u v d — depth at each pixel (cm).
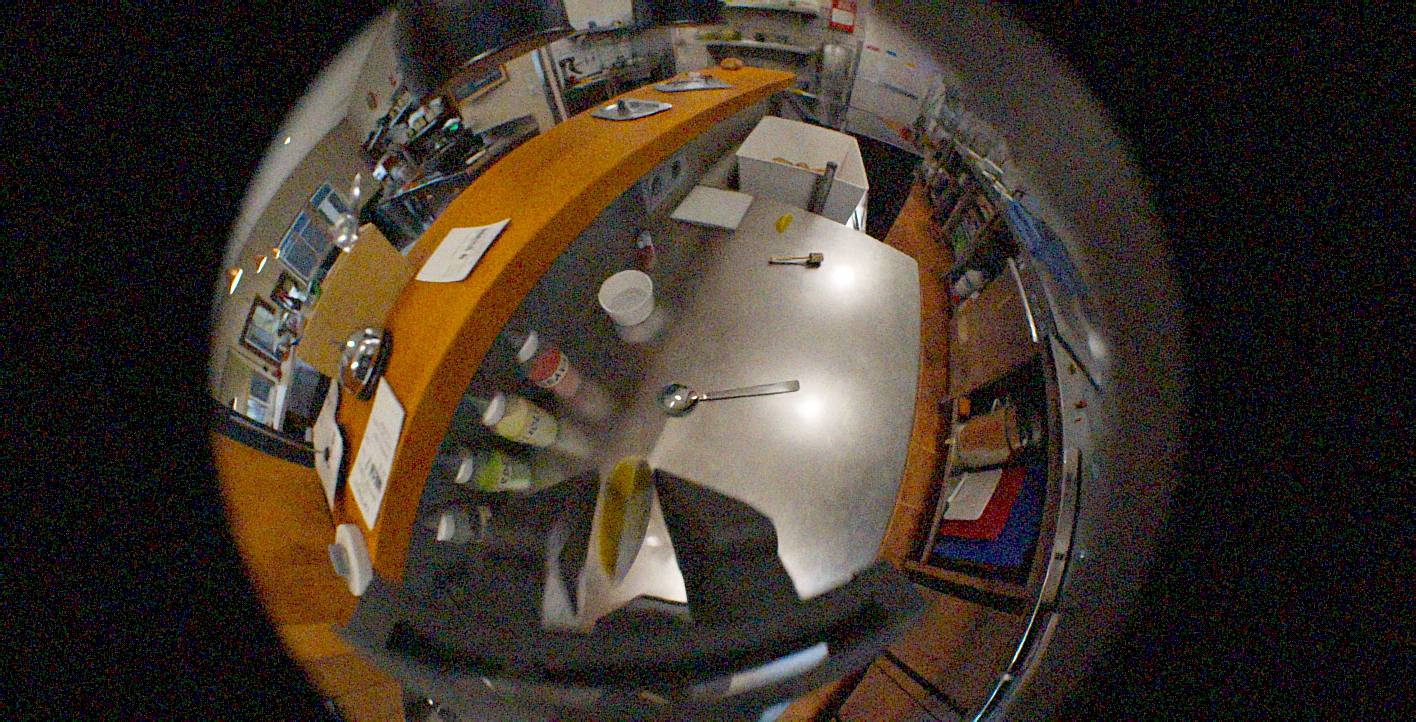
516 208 21.8
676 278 48.0
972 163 103.4
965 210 139.2
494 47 6.4
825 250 50.1
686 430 38.3
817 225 53.1
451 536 21.4
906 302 45.3
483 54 6.4
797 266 48.4
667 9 17.2
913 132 250.3
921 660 46.8
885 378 39.9
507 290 19.8
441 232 23.0
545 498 7.7
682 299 46.2
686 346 42.9
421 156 138.9
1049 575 21.3
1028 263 63.3
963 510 77.4
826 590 5.8
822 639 5.7
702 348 42.7
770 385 39.7
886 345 42.0
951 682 27.4
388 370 15.6
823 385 39.9
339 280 10.5
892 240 175.2
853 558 30.6
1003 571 63.4
